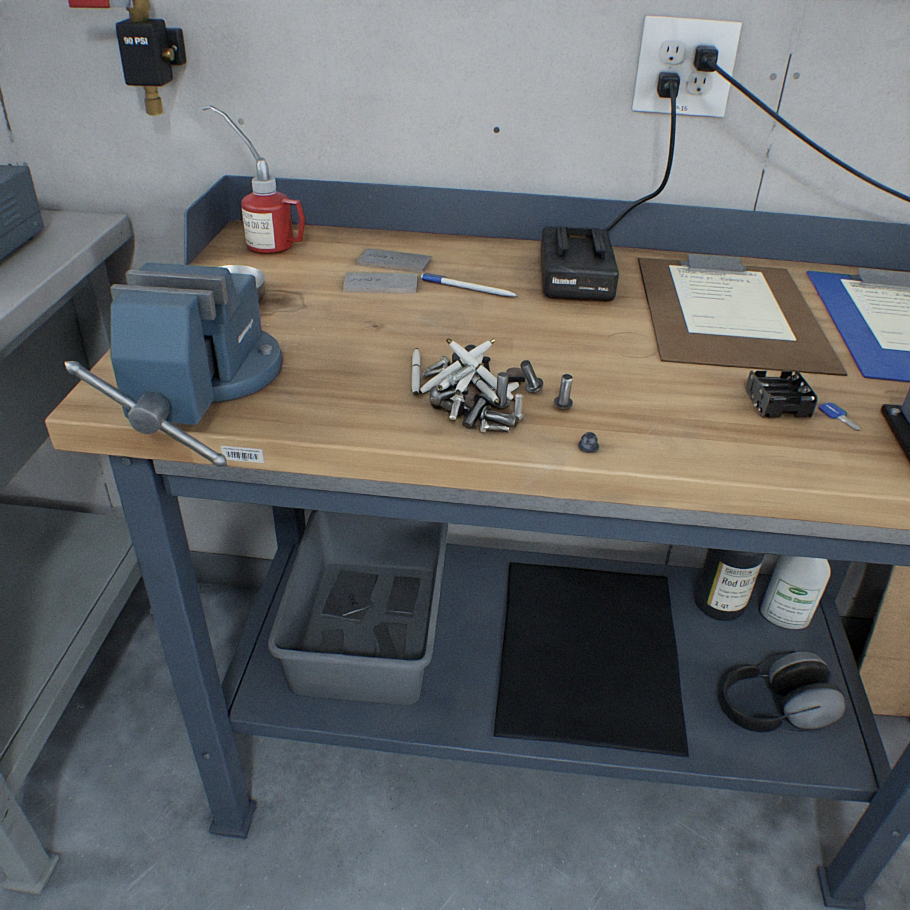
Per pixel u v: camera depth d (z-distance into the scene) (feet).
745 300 3.722
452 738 4.224
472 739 4.223
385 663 4.083
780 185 4.019
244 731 4.310
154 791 4.818
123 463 3.024
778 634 4.856
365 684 4.272
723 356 3.293
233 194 4.294
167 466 2.934
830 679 4.588
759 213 4.035
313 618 4.847
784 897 4.400
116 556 5.323
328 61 3.920
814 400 2.922
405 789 4.893
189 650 3.665
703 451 2.772
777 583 4.769
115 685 5.431
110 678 5.475
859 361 3.299
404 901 4.348
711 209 4.053
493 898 4.375
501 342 3.351
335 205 4.269
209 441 2.783
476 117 4.000
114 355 2.523
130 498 3.146
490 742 4.211
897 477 2.684
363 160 4.191
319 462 2.782
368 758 5.057
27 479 5.819
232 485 3.048
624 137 3.974
